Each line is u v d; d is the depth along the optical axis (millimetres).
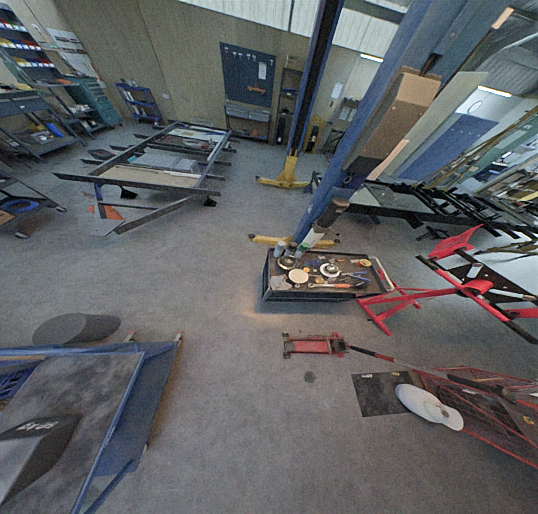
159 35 3475
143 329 1375
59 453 596
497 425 1028
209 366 1280
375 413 1245
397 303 1960
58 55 3206
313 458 1052
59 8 3216
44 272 1555
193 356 1306
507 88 4433
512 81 4290
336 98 4476
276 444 1066
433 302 2057
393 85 599
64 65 3311
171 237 2088
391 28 3502
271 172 3915
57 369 747
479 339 1812
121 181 1892
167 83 4181
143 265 1766
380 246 2655
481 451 1201
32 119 2865
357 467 1056
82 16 3255
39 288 1457
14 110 2332
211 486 924
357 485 1007
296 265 996
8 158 2631
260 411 1157
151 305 1510
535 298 767
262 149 4929
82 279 1567
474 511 1012
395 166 4907
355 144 807
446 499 1026
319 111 4755
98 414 679
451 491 1051
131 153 2462
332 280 1058
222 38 3515
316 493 964
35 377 720
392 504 981
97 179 1864
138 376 1067
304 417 1172
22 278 1489
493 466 1158
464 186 5700
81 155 3065
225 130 3974
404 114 629
